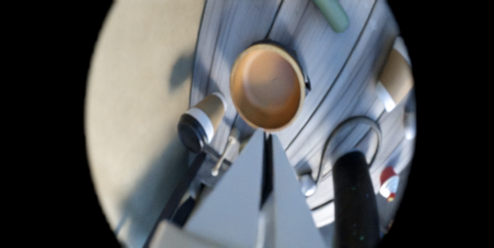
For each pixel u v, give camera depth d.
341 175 0.205
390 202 1.062
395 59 0.087
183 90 0.280
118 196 0.133
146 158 0.219
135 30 0.096
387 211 1.181
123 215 0.148
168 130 0.281
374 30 0.111
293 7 0.152
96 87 0.065
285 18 0.165
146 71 0.148
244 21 0.186
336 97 0.191
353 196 0.154
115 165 0.123
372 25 0.109
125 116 0.131
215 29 0.207
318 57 0.174
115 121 0.112
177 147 0.369
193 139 0.200
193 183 0.610
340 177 0.206
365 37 0.125
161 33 0.143
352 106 0.185
